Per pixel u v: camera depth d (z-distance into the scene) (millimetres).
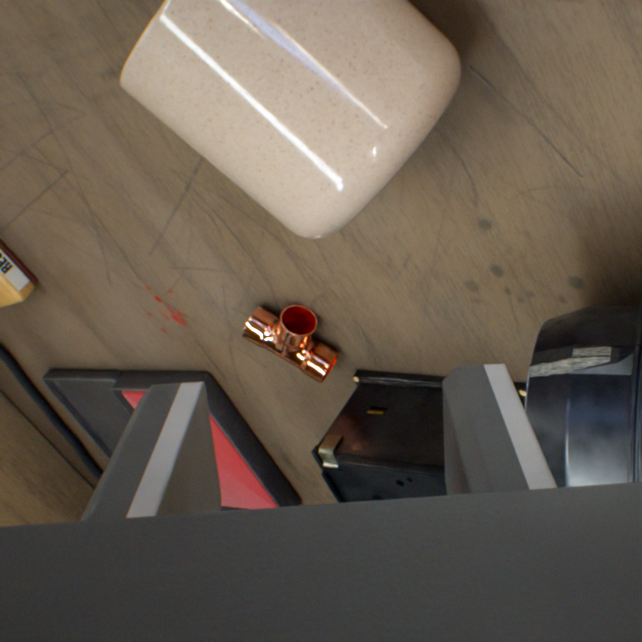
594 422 346
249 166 326
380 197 430
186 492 132
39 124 490
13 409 725
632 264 400
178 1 298
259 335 510
